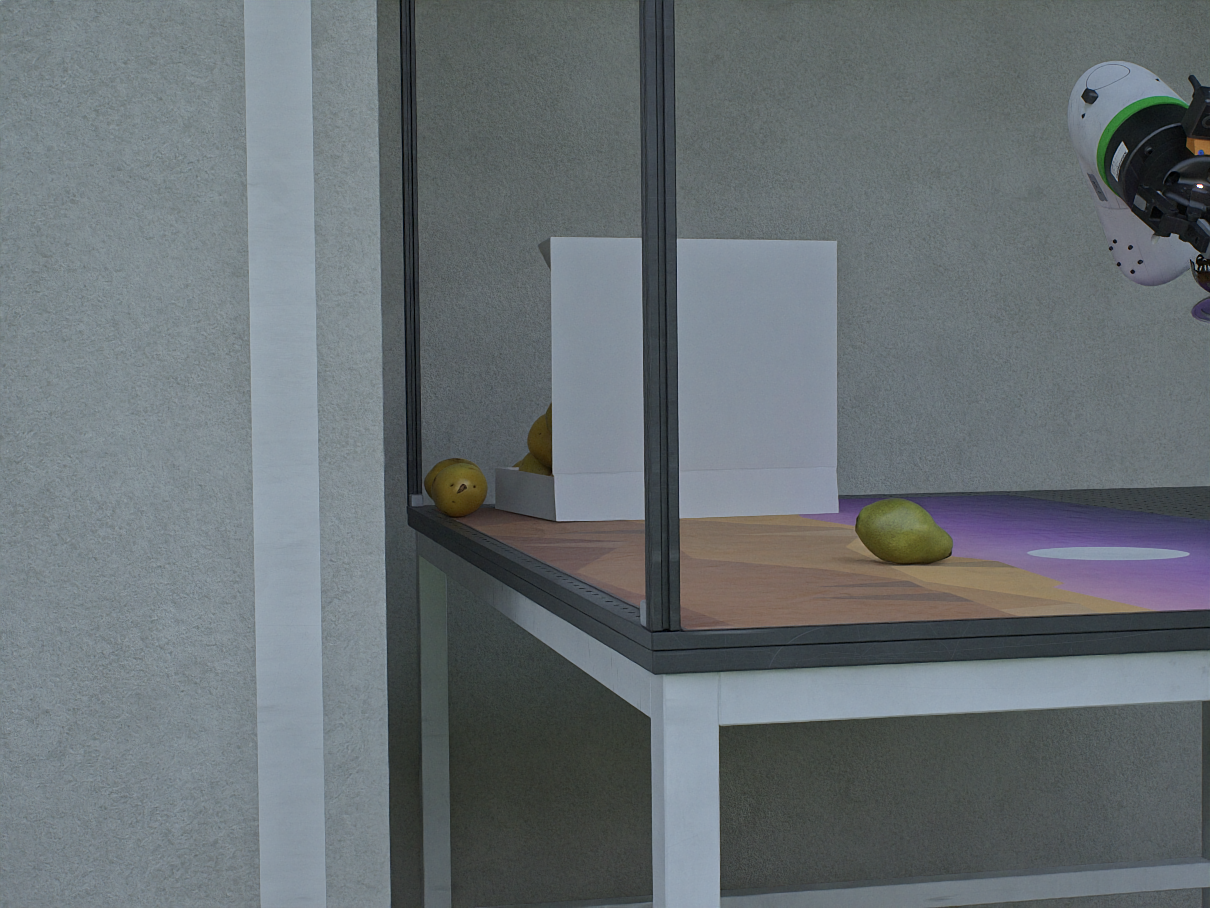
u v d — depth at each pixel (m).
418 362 2.687
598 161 3.113
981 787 3.271
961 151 3.225
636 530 2.177
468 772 3.109
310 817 1.751
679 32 3.130
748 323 2.391
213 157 1.714
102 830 1.717
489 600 2.037
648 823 3.167
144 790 1.723
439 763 2.684
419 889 3.102
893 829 3.245
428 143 3.062
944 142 3.219
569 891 3.147
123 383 1.707
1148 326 3.297
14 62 1.680
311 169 1.730
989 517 2.322
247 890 1.743
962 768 3.264
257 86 1.719
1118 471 3.297
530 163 3.093
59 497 1.700
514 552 1.911
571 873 3.146
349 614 1.751
